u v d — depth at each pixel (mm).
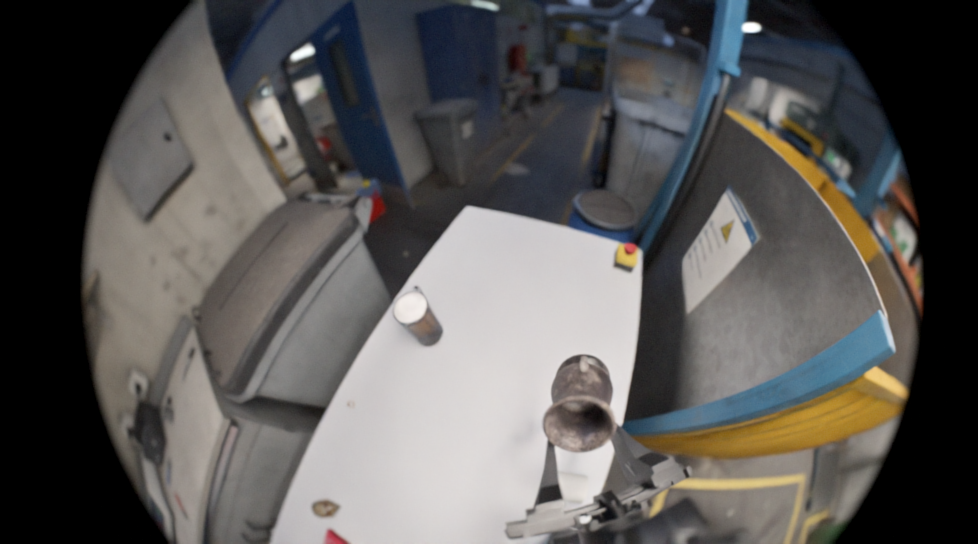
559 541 243
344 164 3102
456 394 523
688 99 4188
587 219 1099
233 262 466
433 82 1948
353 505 343
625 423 585
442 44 1555
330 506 313
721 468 760
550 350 577
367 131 1645
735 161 352
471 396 520
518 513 355
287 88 1496
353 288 662
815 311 128
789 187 184
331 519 306
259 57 1044
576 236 810
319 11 738
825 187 339
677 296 610
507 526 126
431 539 313
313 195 710
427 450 444
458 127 1835
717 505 621
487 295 684
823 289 117
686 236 624
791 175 174
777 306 209
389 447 444
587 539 104
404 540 305
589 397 165
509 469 417
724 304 365
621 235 1098
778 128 706
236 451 269
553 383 228
